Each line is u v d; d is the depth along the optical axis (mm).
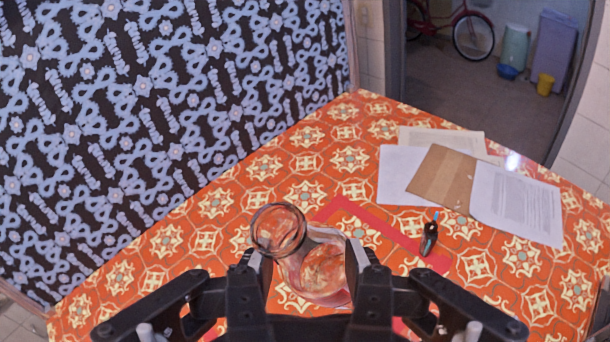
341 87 1043
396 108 948
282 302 528
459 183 665
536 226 531
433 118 882
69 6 342
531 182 624
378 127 884
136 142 593
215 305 103
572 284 403
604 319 286
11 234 396
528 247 501
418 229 601
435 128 843
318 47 871
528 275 456
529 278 451
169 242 671
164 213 734
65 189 490
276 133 917
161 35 523
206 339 480
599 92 546
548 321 372
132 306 76
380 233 612
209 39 612
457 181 670
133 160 605
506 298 438
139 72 527
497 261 501
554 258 461
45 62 356
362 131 880
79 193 522
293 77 859
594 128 616
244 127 815
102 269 623
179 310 86
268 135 896
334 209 680
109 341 56
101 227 597
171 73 585
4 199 367
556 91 2396
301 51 832
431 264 534
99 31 417
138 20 468
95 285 585
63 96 417
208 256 629
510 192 613
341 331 74
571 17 1964
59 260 520
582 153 696
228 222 696
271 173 803
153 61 539
